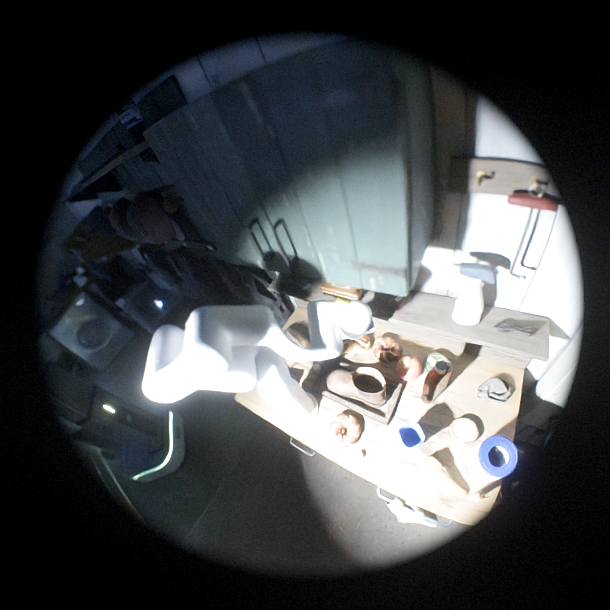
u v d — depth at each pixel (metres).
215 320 0.449
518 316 0.593
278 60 0.257
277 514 1.341
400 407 0.784
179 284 1.772
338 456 0.742
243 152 0.403
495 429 0.647
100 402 1.268
